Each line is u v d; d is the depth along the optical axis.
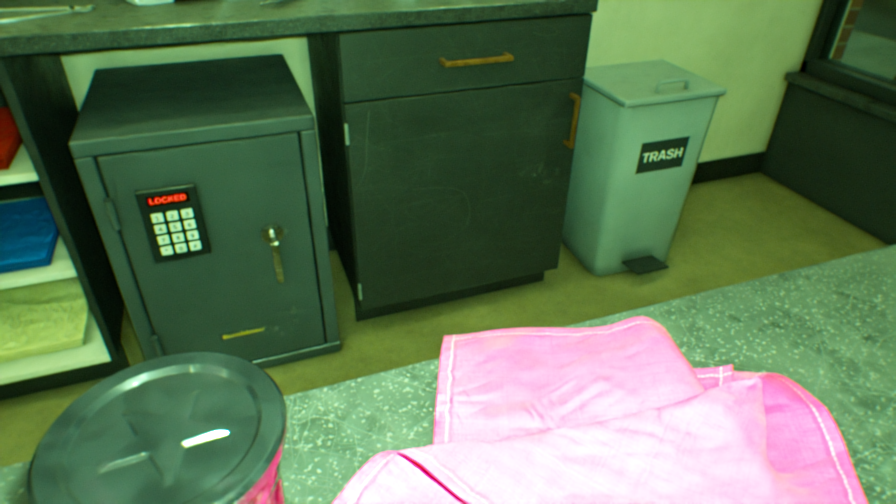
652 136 1.768
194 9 1.278
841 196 2.366
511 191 1.671
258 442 0.231
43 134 1.281
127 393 0.253
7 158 1.270
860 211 2.304
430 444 0.358
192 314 1.487
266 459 0.225
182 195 1.308
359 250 1.597
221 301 1.497
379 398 0.387
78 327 1.568
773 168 2.643
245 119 1.302
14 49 1.098
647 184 1.869
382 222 1.577
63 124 1.448
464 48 1.405
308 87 1.820
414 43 1.358
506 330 0.445
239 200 1.375
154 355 1.508
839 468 0.346
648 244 2.028
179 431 0.235
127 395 0.253
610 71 1.878
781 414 0.377
